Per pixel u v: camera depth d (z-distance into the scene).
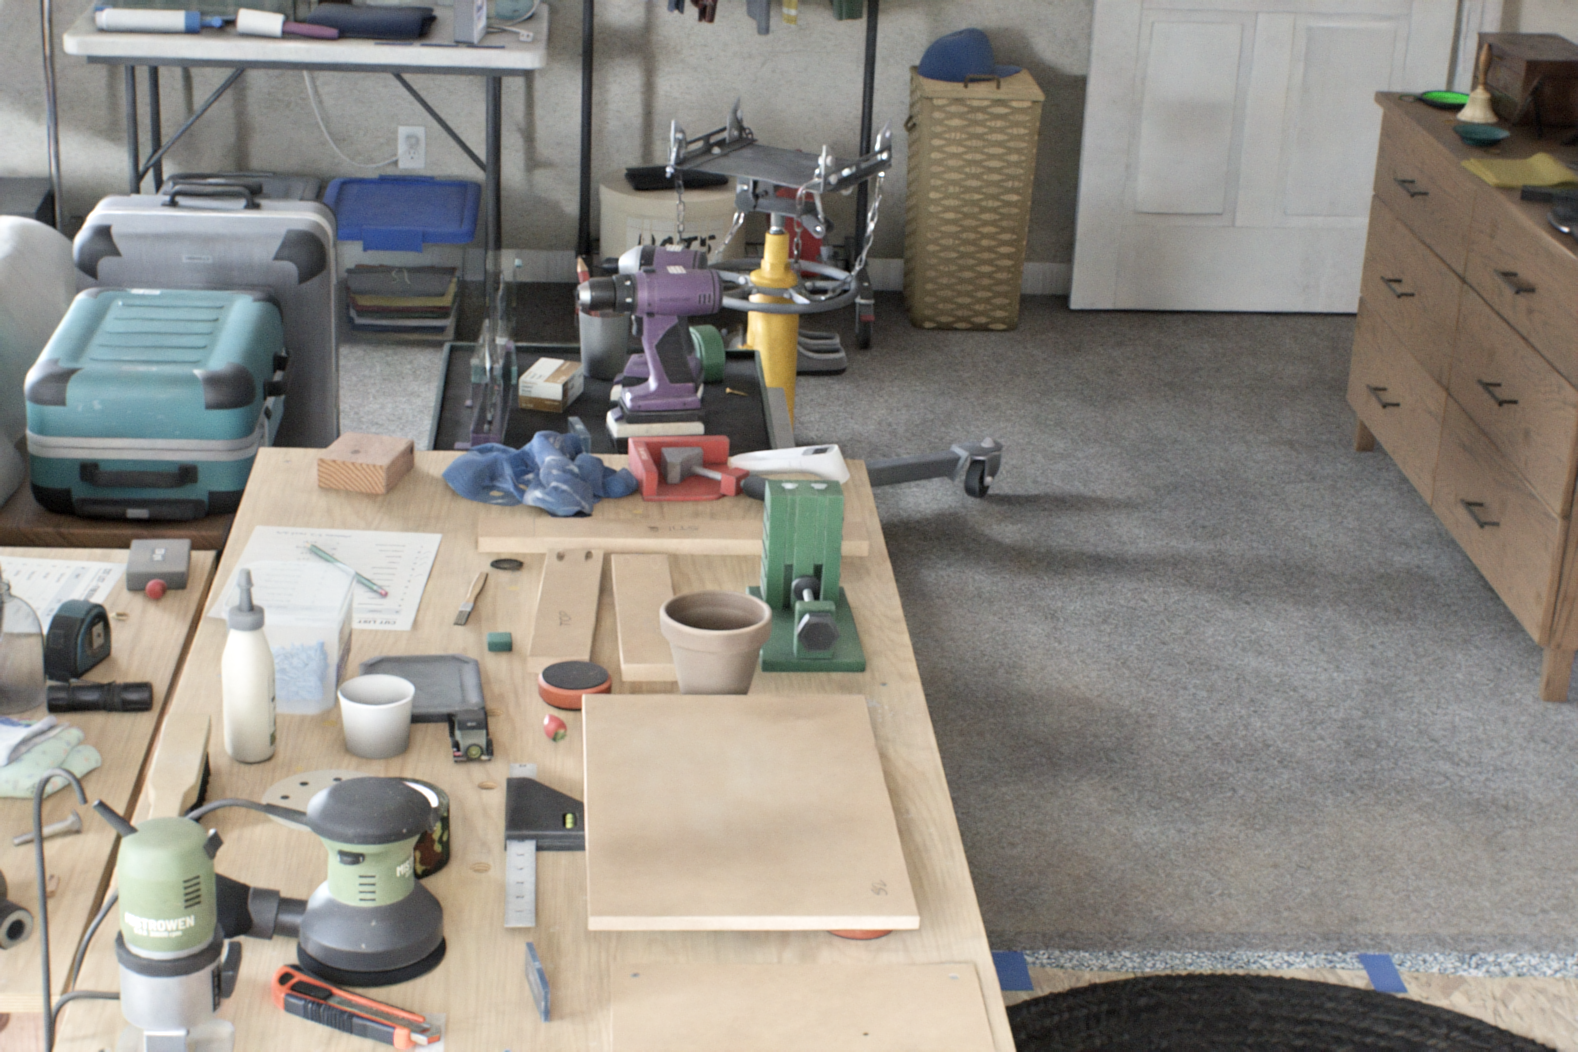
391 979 2.228
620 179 6.735
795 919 2.291
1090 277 7.025
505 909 2.333
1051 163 7.090
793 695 2.788
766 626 2.713
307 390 4.954
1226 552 5.535
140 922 2.041
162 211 4.955
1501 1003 3.934
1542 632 4.860
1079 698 4.846
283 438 4.990
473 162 6.992
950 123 6.652
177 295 4.541
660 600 2.955
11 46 6.807
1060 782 4.532
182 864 2.029
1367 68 6.892
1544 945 4.090
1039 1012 3.833
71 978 2.357
